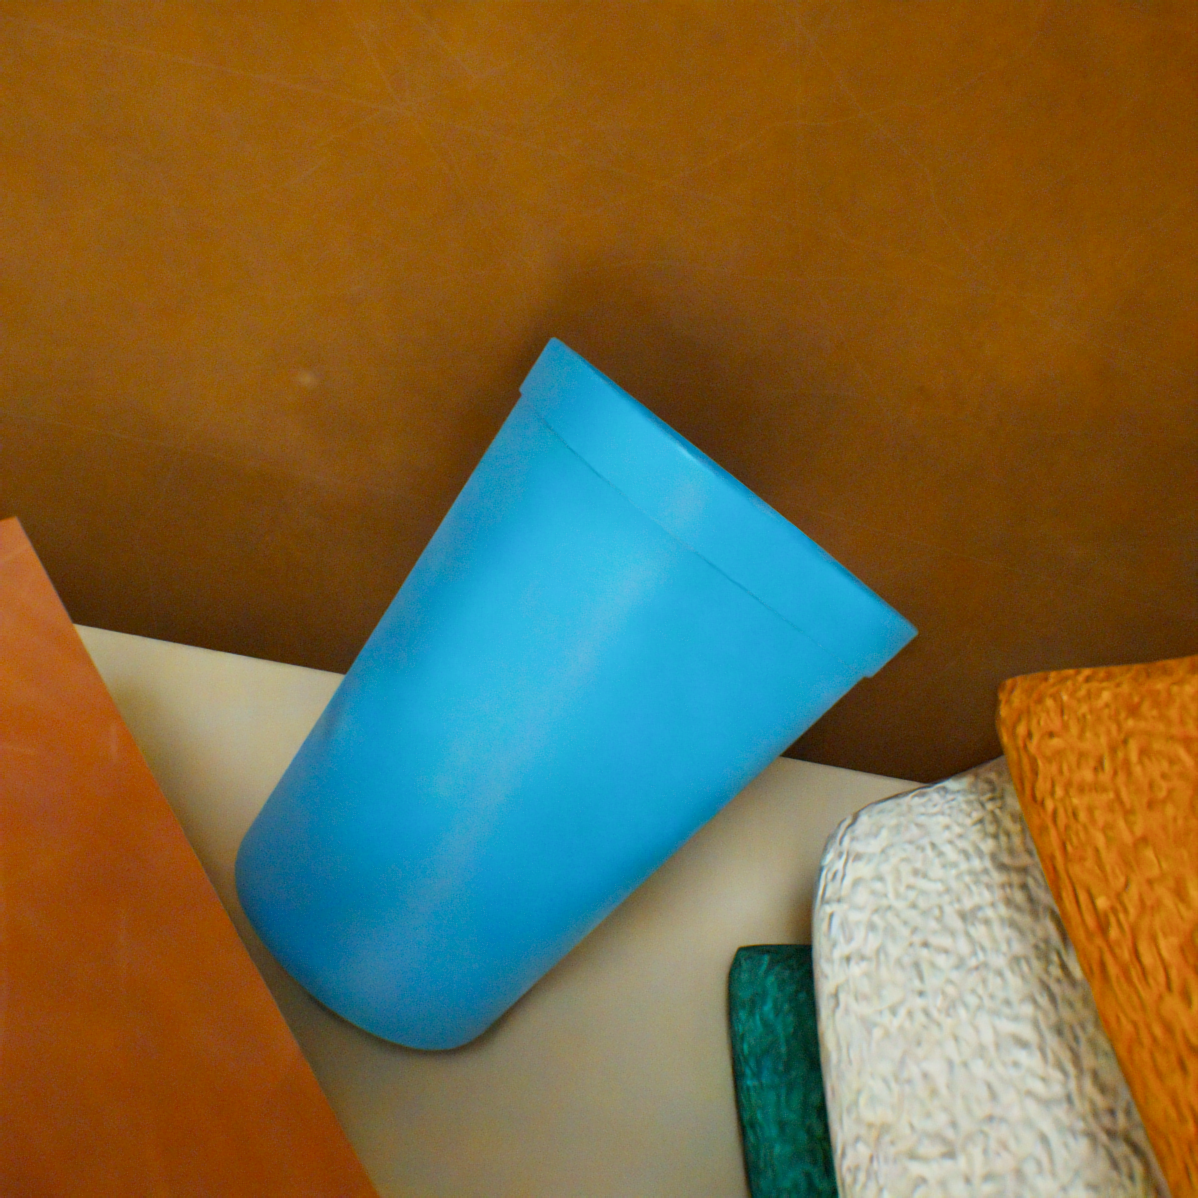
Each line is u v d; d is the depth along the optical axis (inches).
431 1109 9.63
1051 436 10.90
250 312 9.90
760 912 11.56
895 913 8.93
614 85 8.80
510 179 9.23
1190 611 12.35
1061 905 7.67
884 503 11.35
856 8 8.50
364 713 8.67
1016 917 8.80
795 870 11.96
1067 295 9.99
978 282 9.89
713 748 8.39
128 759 7.66
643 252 9.65
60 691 7.84
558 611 7.98
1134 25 8.62
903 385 10.51
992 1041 8.31
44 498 11.06
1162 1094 6.83
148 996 6.88
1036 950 8.64
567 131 9.01
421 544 11.52
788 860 12.01
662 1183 9.81
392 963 8.56
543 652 8.03
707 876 11.63
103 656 11.17
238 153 9.05
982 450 10.98
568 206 9.38
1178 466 11.16
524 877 8.48
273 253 9.57
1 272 9.62
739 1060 10.25
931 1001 8.52
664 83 8.80
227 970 7.02
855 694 13.01
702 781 8.49
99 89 8.72
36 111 8.81
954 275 9.85
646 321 10.05
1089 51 8.73
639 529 7.82
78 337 10.01
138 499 11.09
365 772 8.49
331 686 11.68
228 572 11.68
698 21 8.53
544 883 8.53
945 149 9.17
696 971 11.01
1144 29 8.64
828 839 9.55
